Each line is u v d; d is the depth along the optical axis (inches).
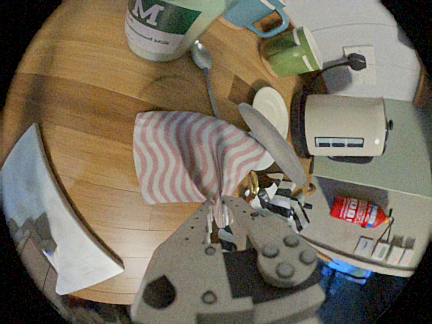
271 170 9.27
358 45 4.36
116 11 2.08
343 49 5.89
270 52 6.57
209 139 4.47
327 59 8.32
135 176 4.29
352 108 6.36
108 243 3.59
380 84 5.90
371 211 11.29
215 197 4.08
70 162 2.69
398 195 8.54
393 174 6.05
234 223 3.09
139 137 4.17
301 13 4.94
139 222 4.45
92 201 3.28
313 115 8.83
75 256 2.20
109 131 3.54
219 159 4.97
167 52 3.33
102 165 3.51
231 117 6.55
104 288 2.96
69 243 2.16
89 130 3.07
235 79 6.40
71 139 2.65
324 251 17.87
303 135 9.97
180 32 2.47
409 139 4.04
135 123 4.00
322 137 8.72
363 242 12.17
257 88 7.47
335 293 33.40
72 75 2.11
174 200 4.86
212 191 4.12
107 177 3.65
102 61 2.76
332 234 18.44
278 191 8.61
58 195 2.13
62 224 2.10
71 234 2.31
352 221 14.04
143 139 4.26
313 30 6.08
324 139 8.67
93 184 3.32
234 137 4.91
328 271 53.98
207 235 2.88
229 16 4.59
